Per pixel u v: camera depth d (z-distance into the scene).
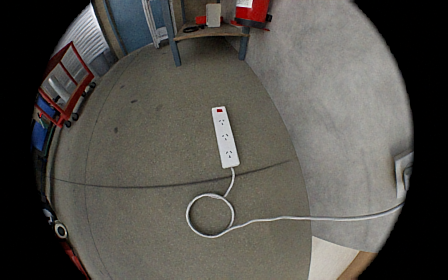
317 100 0.237
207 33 0.422
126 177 0.316
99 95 0.539
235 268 0.205
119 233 0.207
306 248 0.214
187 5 0.591
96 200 0.239
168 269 0.179
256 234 0.267
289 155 0.383
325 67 0.162
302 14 0.111
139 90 0.510
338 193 0.174
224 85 0.518
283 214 0.293
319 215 0.233
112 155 0.344
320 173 0.260
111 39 0.511
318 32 0.114
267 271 0.188
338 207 0.160
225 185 0.335
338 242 0.100
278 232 0.265
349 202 0.125
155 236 0.241
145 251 0.201
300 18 0.130
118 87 0.549
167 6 0.198
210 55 0.675
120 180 0.307
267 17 0.239
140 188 0.308
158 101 0.467
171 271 0.176
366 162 0.092
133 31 0.653
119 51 0.788
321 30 0.100
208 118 0.432
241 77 0.556
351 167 0.140
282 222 0.281
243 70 0.591
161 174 0.337
